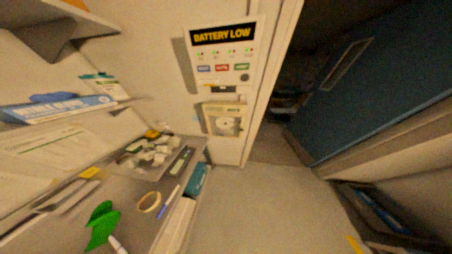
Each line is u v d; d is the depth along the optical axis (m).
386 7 1.832
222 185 1.135
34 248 0.306
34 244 0.314
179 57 0.422
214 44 0.299
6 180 0.343
